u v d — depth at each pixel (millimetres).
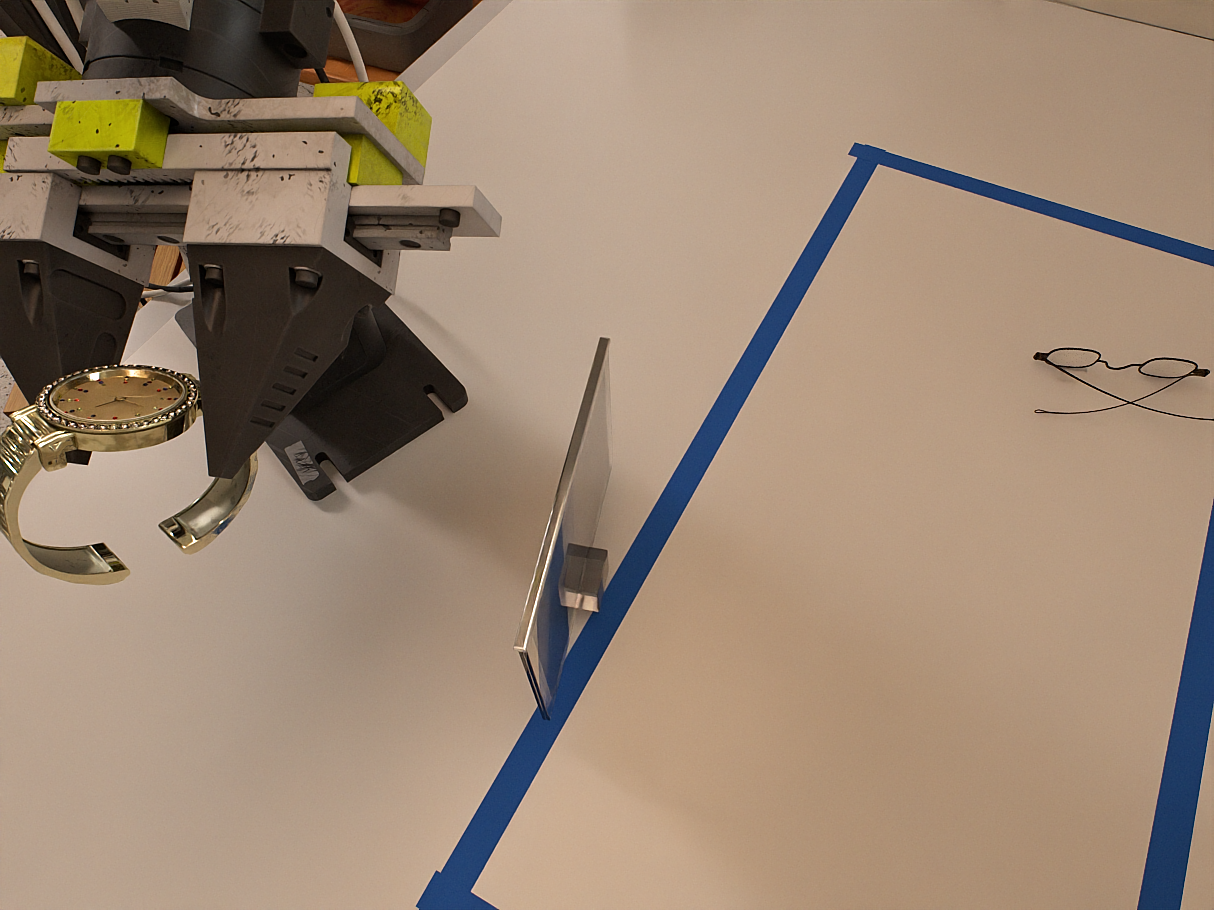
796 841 427
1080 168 700
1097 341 599
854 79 773
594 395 418
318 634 493
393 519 533
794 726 458
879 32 813
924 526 522
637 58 798
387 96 242
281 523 533
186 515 275
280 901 417
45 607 506
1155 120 731
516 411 577
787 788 441
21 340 244
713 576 507
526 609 357
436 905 415
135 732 464
